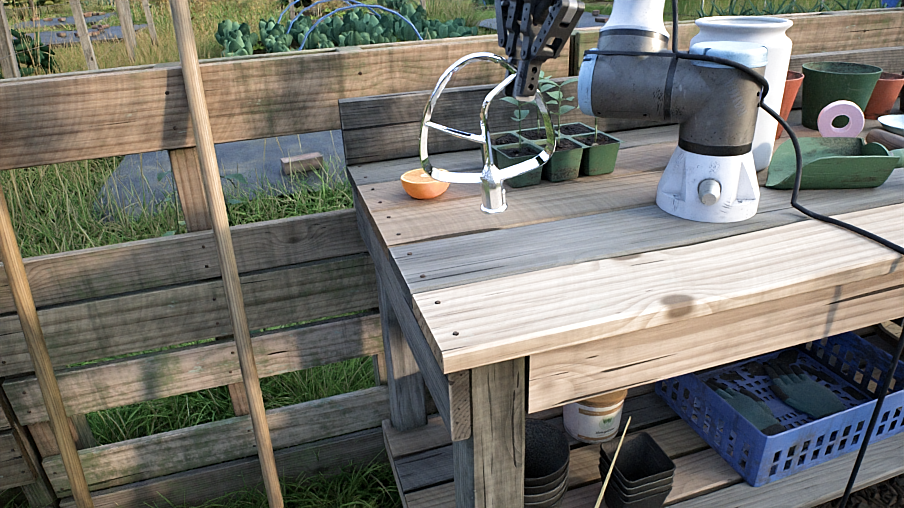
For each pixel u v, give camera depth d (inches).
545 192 34.51
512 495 26.45
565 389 24.77
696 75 28.18
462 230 30.18
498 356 21.61
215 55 344.14
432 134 41.23
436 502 41.47
